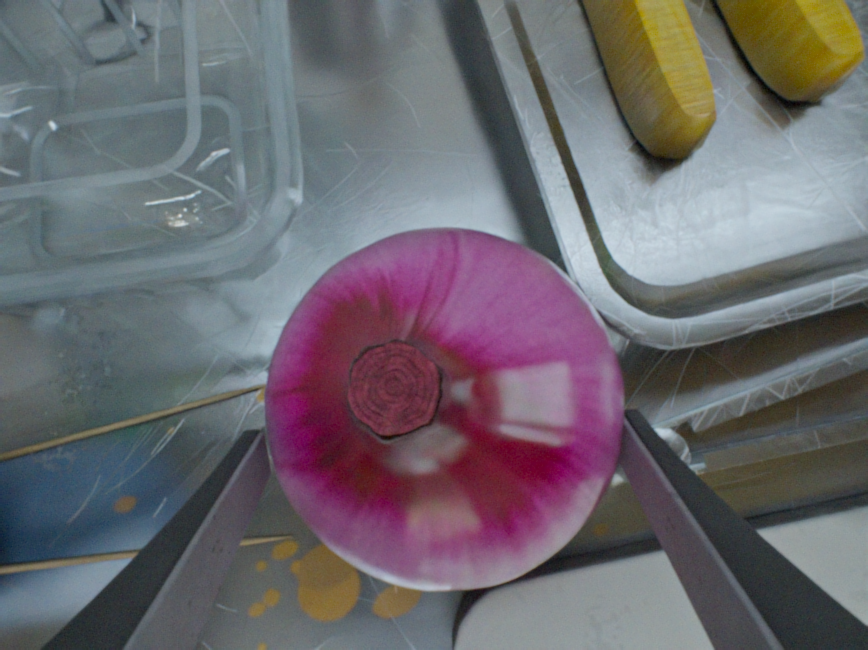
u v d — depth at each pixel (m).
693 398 0.174
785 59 0.185
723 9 0.200
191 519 0.098
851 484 0.167
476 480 0.098
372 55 0.205
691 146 0.181
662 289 0.179
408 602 0.162
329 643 0.160
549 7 0.206
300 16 0.210
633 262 0.182
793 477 0.168
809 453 0.169
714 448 0.165
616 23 0.188
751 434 0.171
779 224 0.184
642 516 0.166
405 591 0.162
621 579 0.147
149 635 0.077
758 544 0.083
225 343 0.181
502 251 0.118
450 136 0.197
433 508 0.099
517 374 0.101
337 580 0.164
